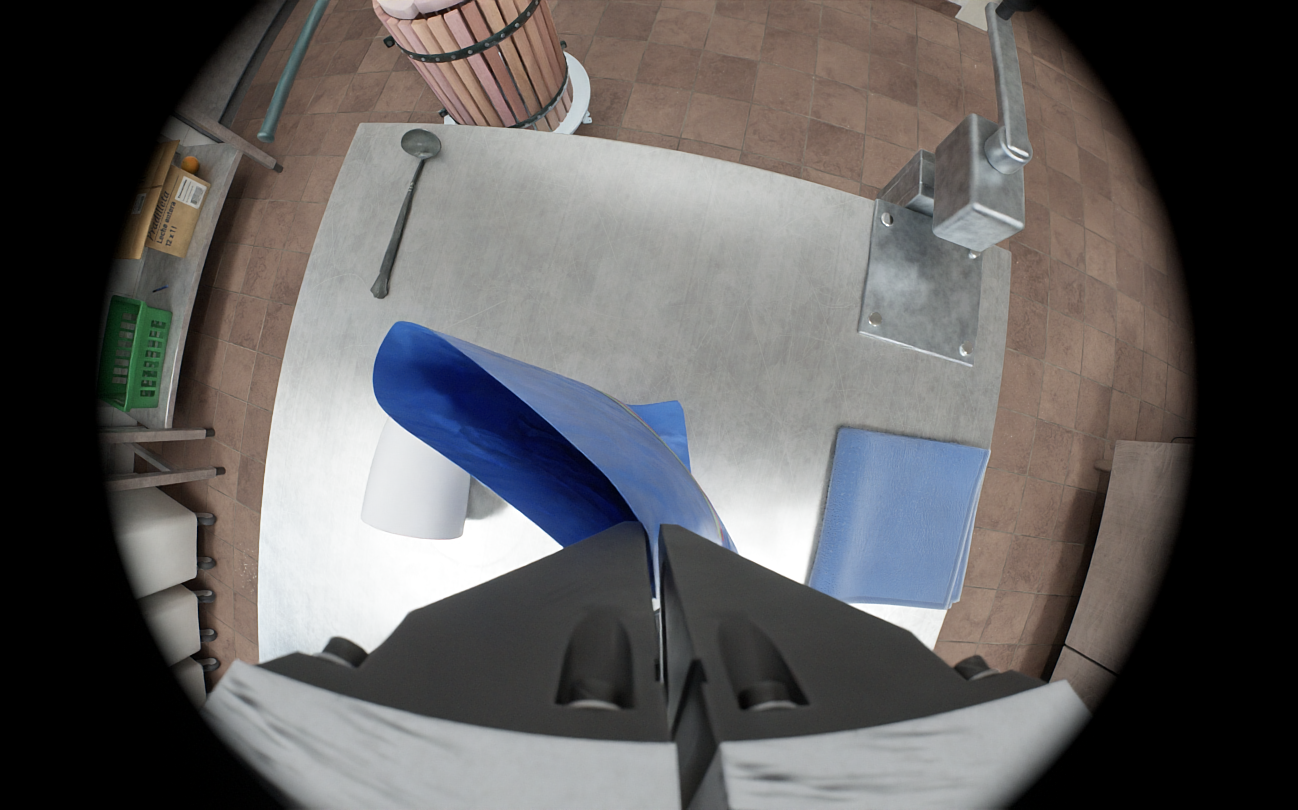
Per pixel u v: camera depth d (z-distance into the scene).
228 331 1.346
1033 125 1.237
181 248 1.111
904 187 0.356
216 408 1.337
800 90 1.282
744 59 1.295
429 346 0.187
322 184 1.350
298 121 1.377
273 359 1.328
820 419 0.351
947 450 0.332
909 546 0.333
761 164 1.275
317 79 1.384
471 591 0.056
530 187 0.371
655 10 1.321
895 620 0.339
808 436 0.351
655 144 1.293
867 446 0.332
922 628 0.337
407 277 0.373
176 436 1.143
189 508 1.327
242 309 1.346
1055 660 1.144
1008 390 1.206
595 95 1.312
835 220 0.358
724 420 0.355
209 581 1.309
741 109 1.287
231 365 1.339
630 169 0.368
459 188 0.375
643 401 0.358
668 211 0.364
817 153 1.269
